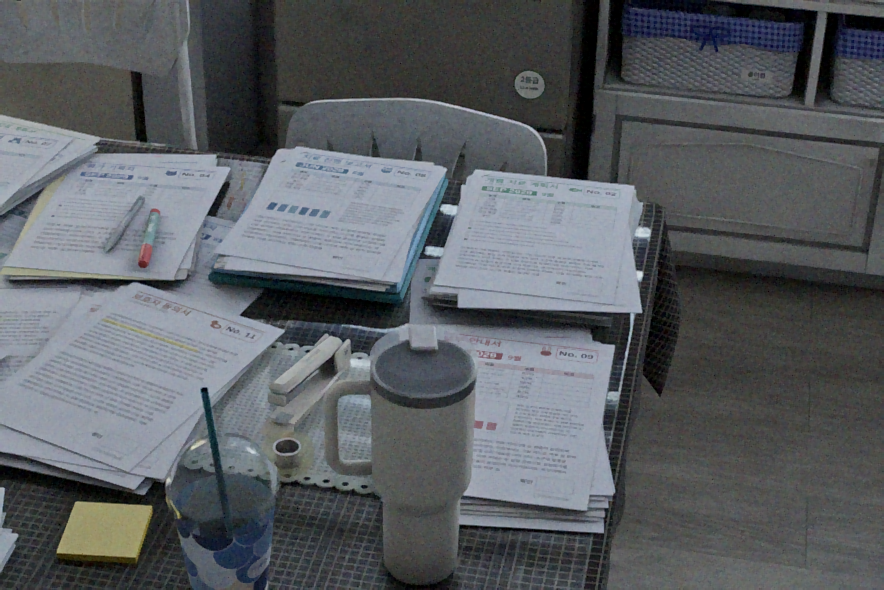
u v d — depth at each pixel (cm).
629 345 189.2
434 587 154.4
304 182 213.3
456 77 305.9
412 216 206.3
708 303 333.2
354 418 176.4
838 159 320.2
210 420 138.5
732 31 313.8
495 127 227.3
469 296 190.2
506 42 300.3
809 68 314.6
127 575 154.8
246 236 201.0
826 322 328.1
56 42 282.1
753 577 263.6
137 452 167.3
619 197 211.4
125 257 200.1
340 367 181.3
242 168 224.0
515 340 186.6
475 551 158.8
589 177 332.9
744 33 313.6
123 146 228.5
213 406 176.4
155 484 166.4
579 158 347.2
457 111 228.4
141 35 278.8
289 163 217.7
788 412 301.9
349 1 302.1
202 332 186.3
